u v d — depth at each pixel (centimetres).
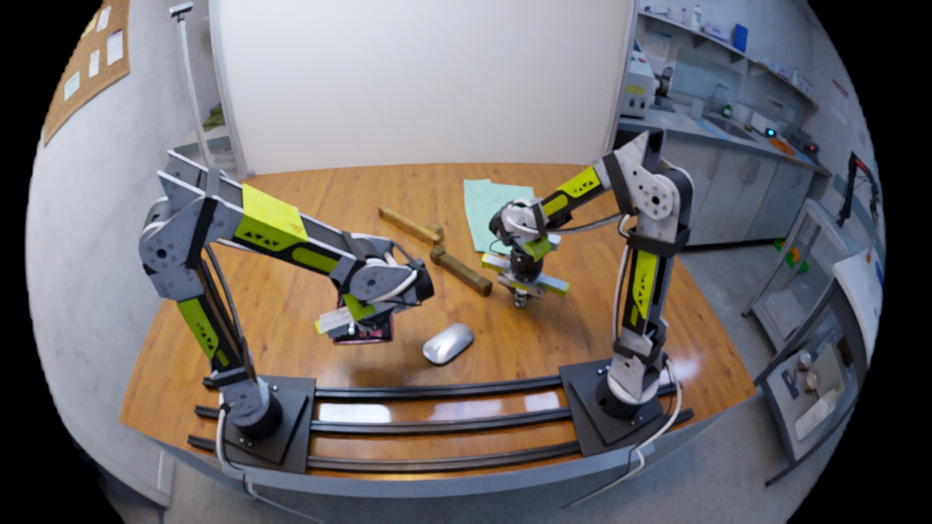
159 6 79.0
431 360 64.3
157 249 23.8
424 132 120.6
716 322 71.6
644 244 37.7
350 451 50.2
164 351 59.3
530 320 73.7
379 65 103.0
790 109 193.2
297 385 56.3
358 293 41.3
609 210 108.7
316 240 35.7
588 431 51.2
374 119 115.4
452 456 50.7
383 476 47.3
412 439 52.8
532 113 118.8
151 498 62.8
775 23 138.8
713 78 181.8
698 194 172.8
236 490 78.8
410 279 43.1
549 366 64.7
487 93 112.9
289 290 77.7
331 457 47.3
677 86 187.3
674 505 89.5
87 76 47.5
